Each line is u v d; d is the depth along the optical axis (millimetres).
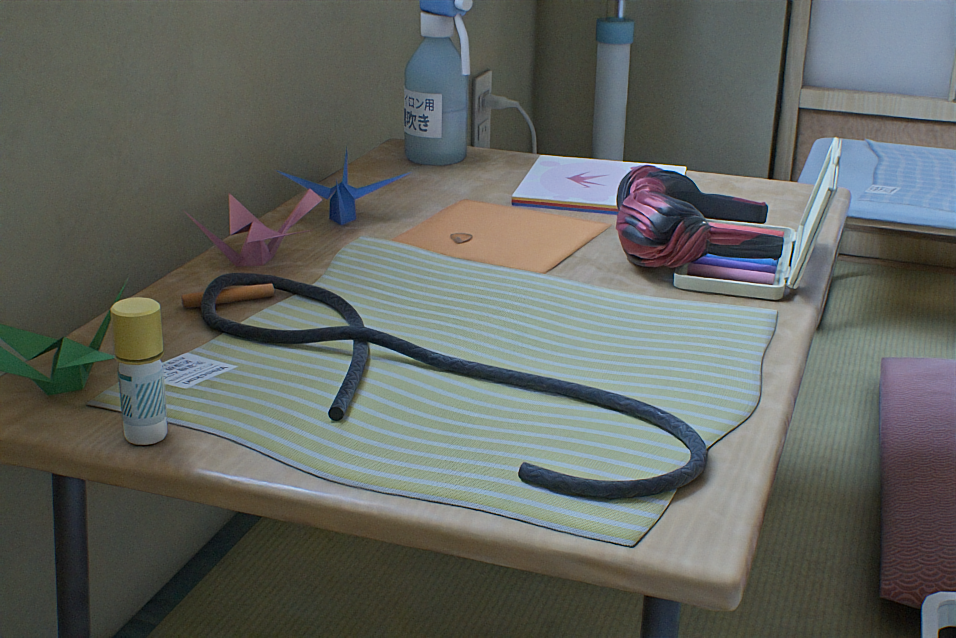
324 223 1261
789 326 1047
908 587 1259
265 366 952
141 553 1268
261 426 864
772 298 1096
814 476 1553
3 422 864
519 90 2247
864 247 2267
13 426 860
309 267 1148
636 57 2251
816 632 1268
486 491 792
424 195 1352
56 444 840
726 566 725
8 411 879
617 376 950
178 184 1236
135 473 821
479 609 1290
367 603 1295
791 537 1426
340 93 1553
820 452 1609
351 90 1582
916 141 2190
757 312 1069
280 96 1408
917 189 1884
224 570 1343
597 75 2098
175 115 1214
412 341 1001
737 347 1002
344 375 941
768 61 2183
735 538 752
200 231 1287
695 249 1114
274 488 795
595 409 899
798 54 2189
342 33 1535
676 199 1125
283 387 920
